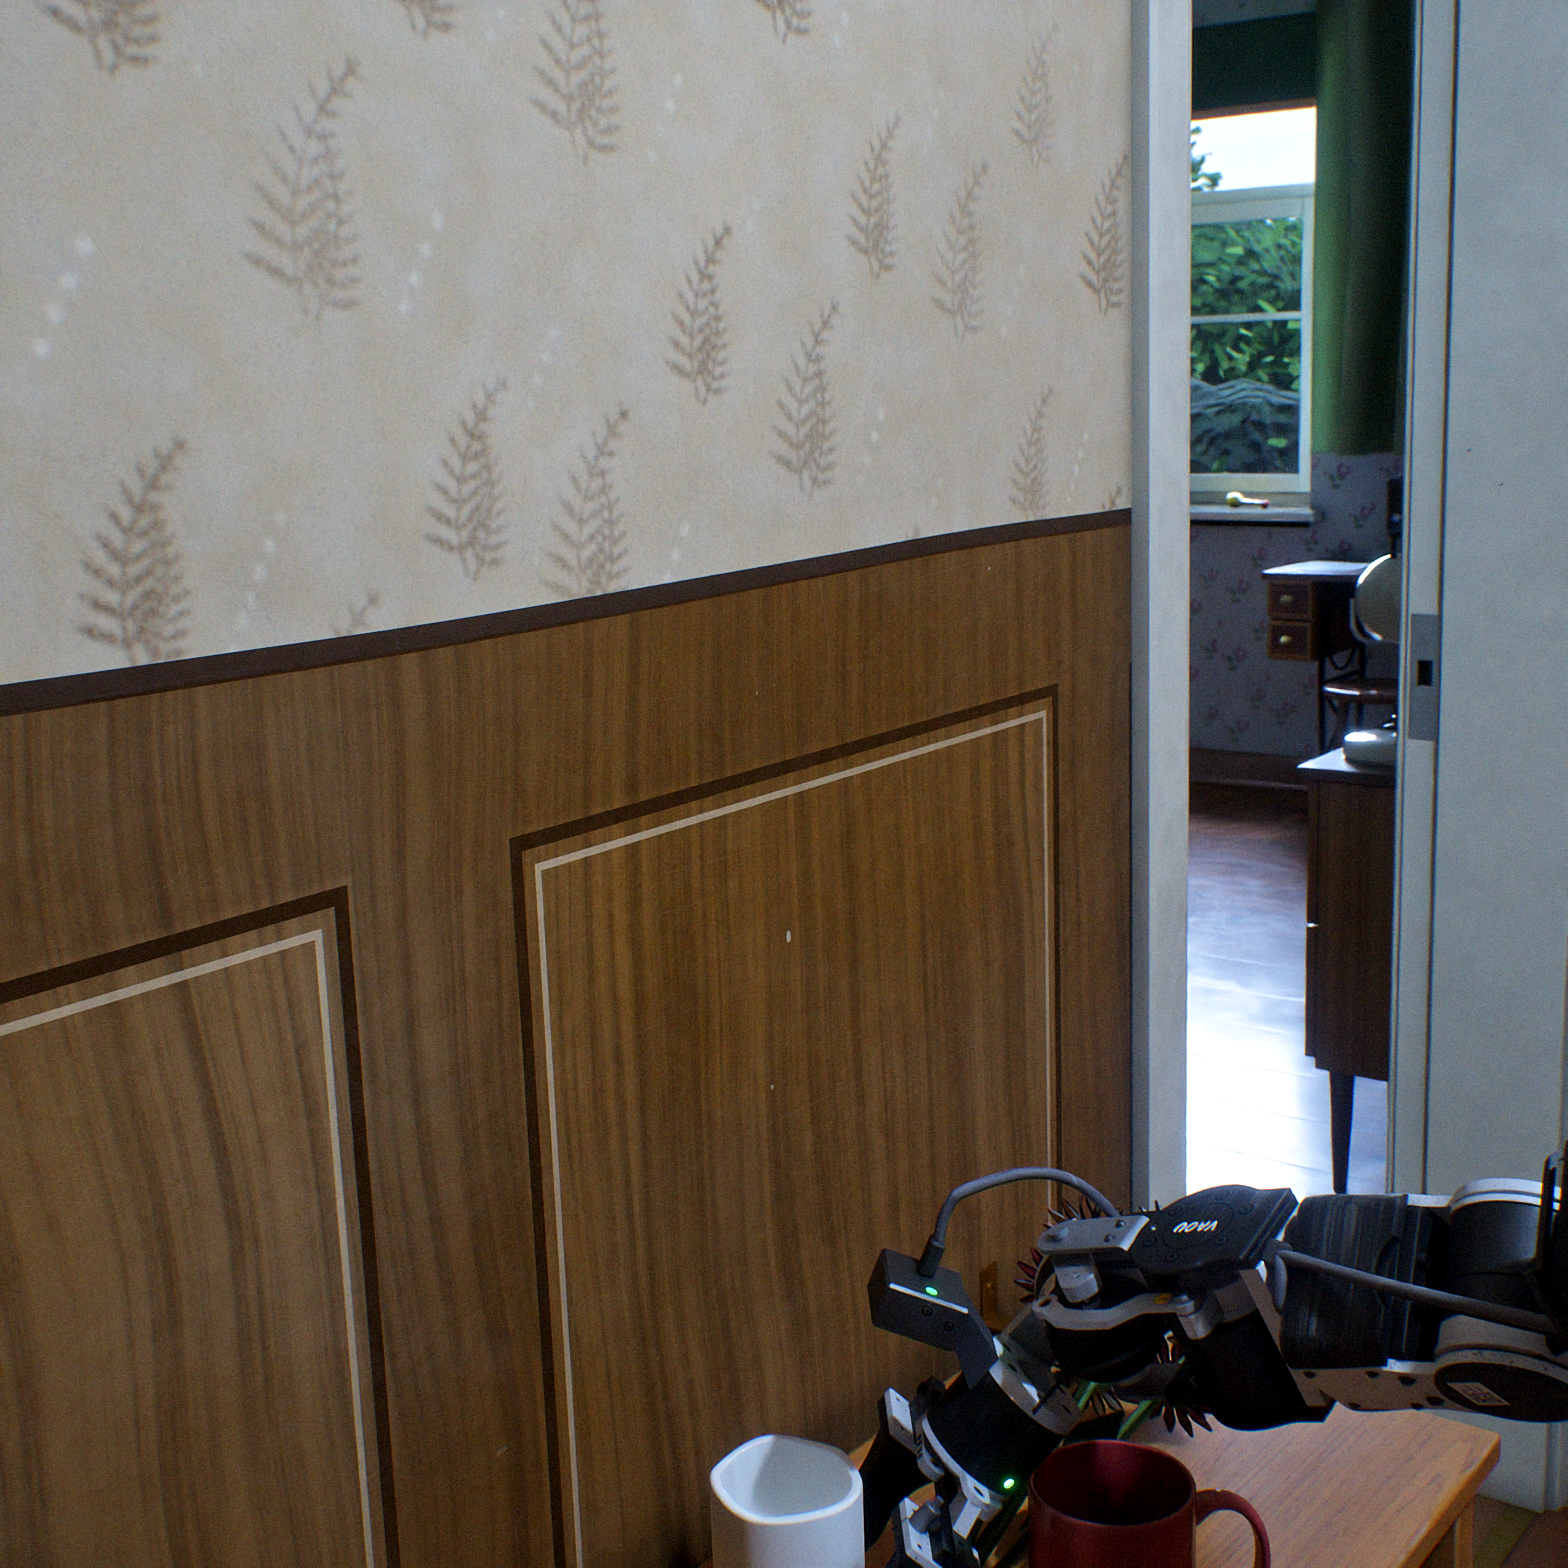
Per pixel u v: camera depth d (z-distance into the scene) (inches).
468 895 37.63
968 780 51.10
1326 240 243.48
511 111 36.68
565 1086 40.22
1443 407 93.09
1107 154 53.73
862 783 47.41
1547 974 94.38
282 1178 34.74
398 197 34.79
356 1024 35.75
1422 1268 33.84
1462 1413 100.83
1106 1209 39.93
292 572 33.73
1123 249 54.88
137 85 30.59
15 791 30.06
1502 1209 32.80
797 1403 47.63
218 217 31.95
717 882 43.45
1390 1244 33.96
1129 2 53.92
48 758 30.44
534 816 38.82
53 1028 30.93
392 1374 37.21
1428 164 91.57
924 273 47.51
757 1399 46.34
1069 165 52.25
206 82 31.55
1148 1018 59.13
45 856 30.56
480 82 36.03
